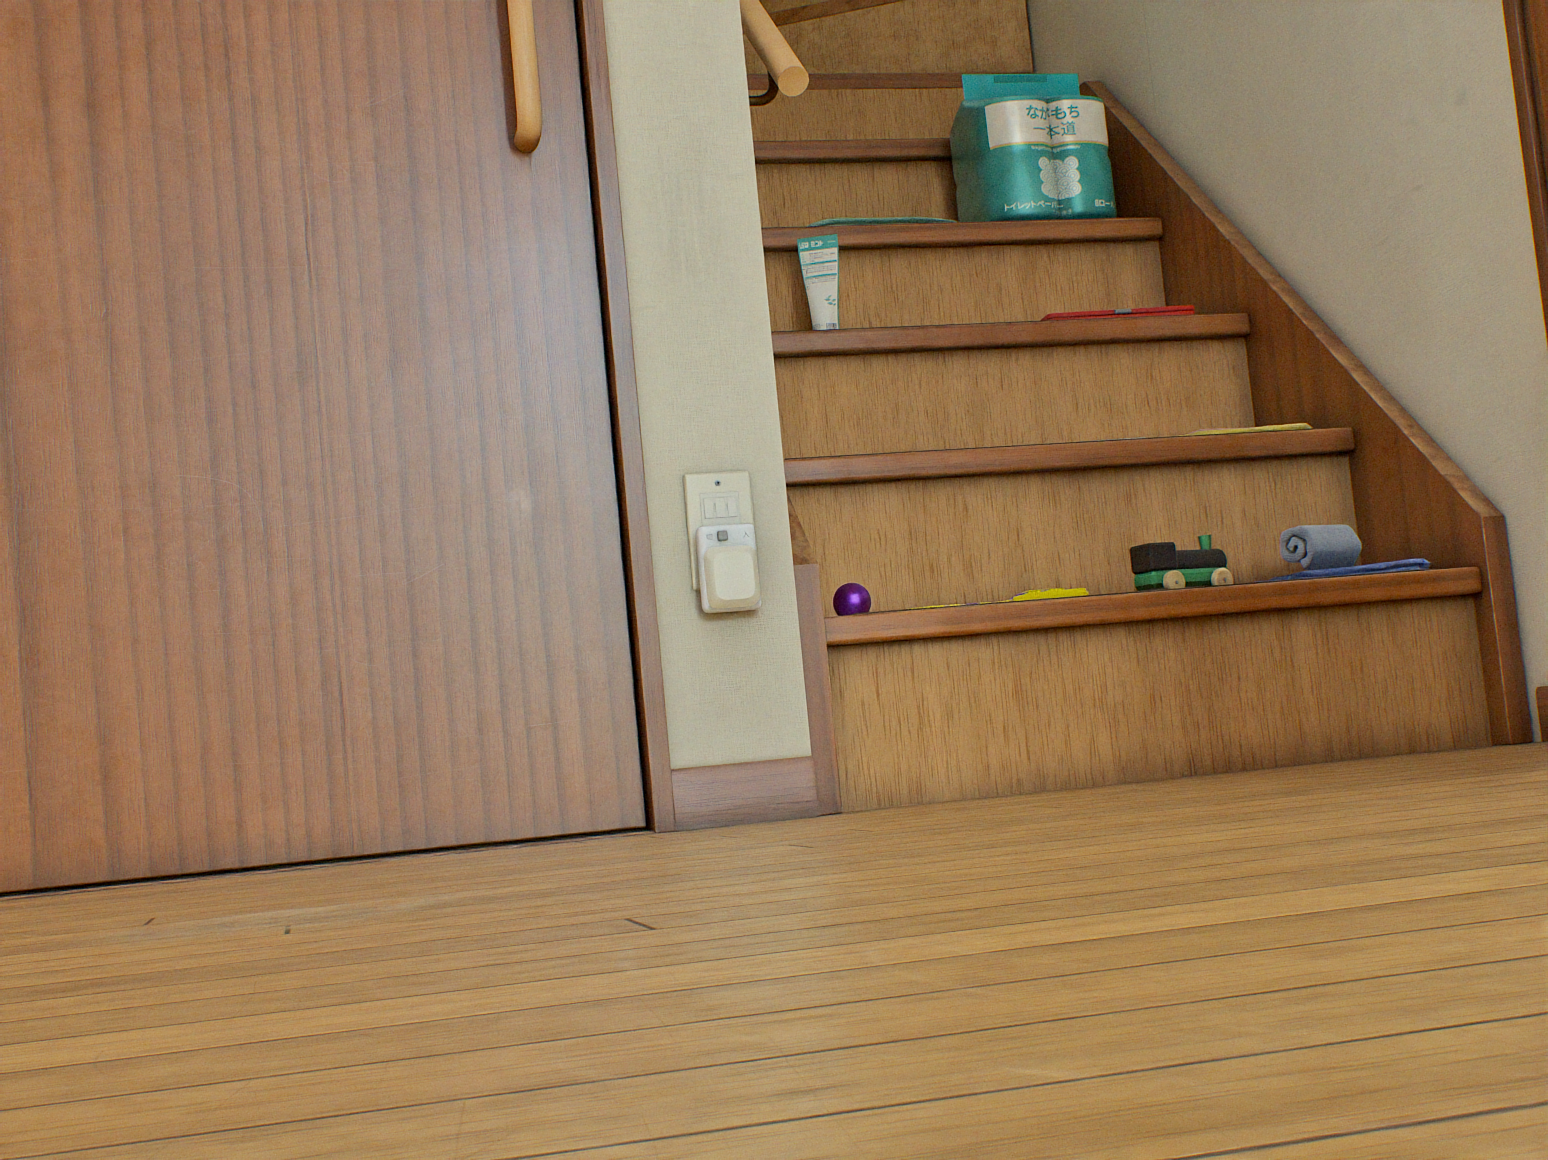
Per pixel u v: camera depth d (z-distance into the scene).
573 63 2.035
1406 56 2.361
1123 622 2.147
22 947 1.085
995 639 2.110
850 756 2.058
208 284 1.924
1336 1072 0.359
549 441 1.986
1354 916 0.613
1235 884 0.765
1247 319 2.717
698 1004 0.547
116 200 1.912
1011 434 2.640
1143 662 2.147
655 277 2.015
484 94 2.010
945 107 3.432
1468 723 2.231
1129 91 3.115
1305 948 0.544
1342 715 2.196
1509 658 2.213
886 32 3.562
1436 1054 0.367
